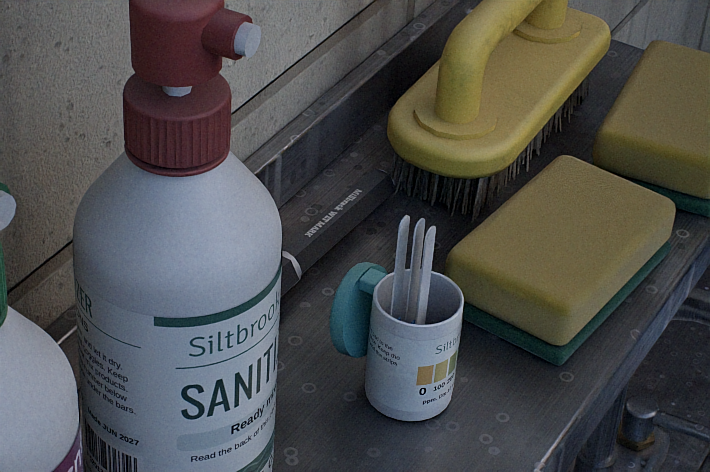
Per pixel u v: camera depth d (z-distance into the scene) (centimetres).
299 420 69.0
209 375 57.2
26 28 59.0
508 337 73.5
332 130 82.8
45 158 63.2
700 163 80.8
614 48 95.3
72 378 50.4
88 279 56.1
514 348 73.5
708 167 80.7
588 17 89.1
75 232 56.5
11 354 48.0
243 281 55.6
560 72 84.3
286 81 79.0
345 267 77.4
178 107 53.1
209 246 54.6
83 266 56.1
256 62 75.6
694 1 143.3
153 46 51.4
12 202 43.9
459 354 73.0
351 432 68.6
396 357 67.1
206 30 51.2
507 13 79.5
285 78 78.8
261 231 56.0
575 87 85.4
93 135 65.6
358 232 79.7
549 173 78.7
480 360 72.7
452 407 70.2
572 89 85.0
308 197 81.7
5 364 47.7
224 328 56.2
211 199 54.7
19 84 59.9
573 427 69.9
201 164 54.1
